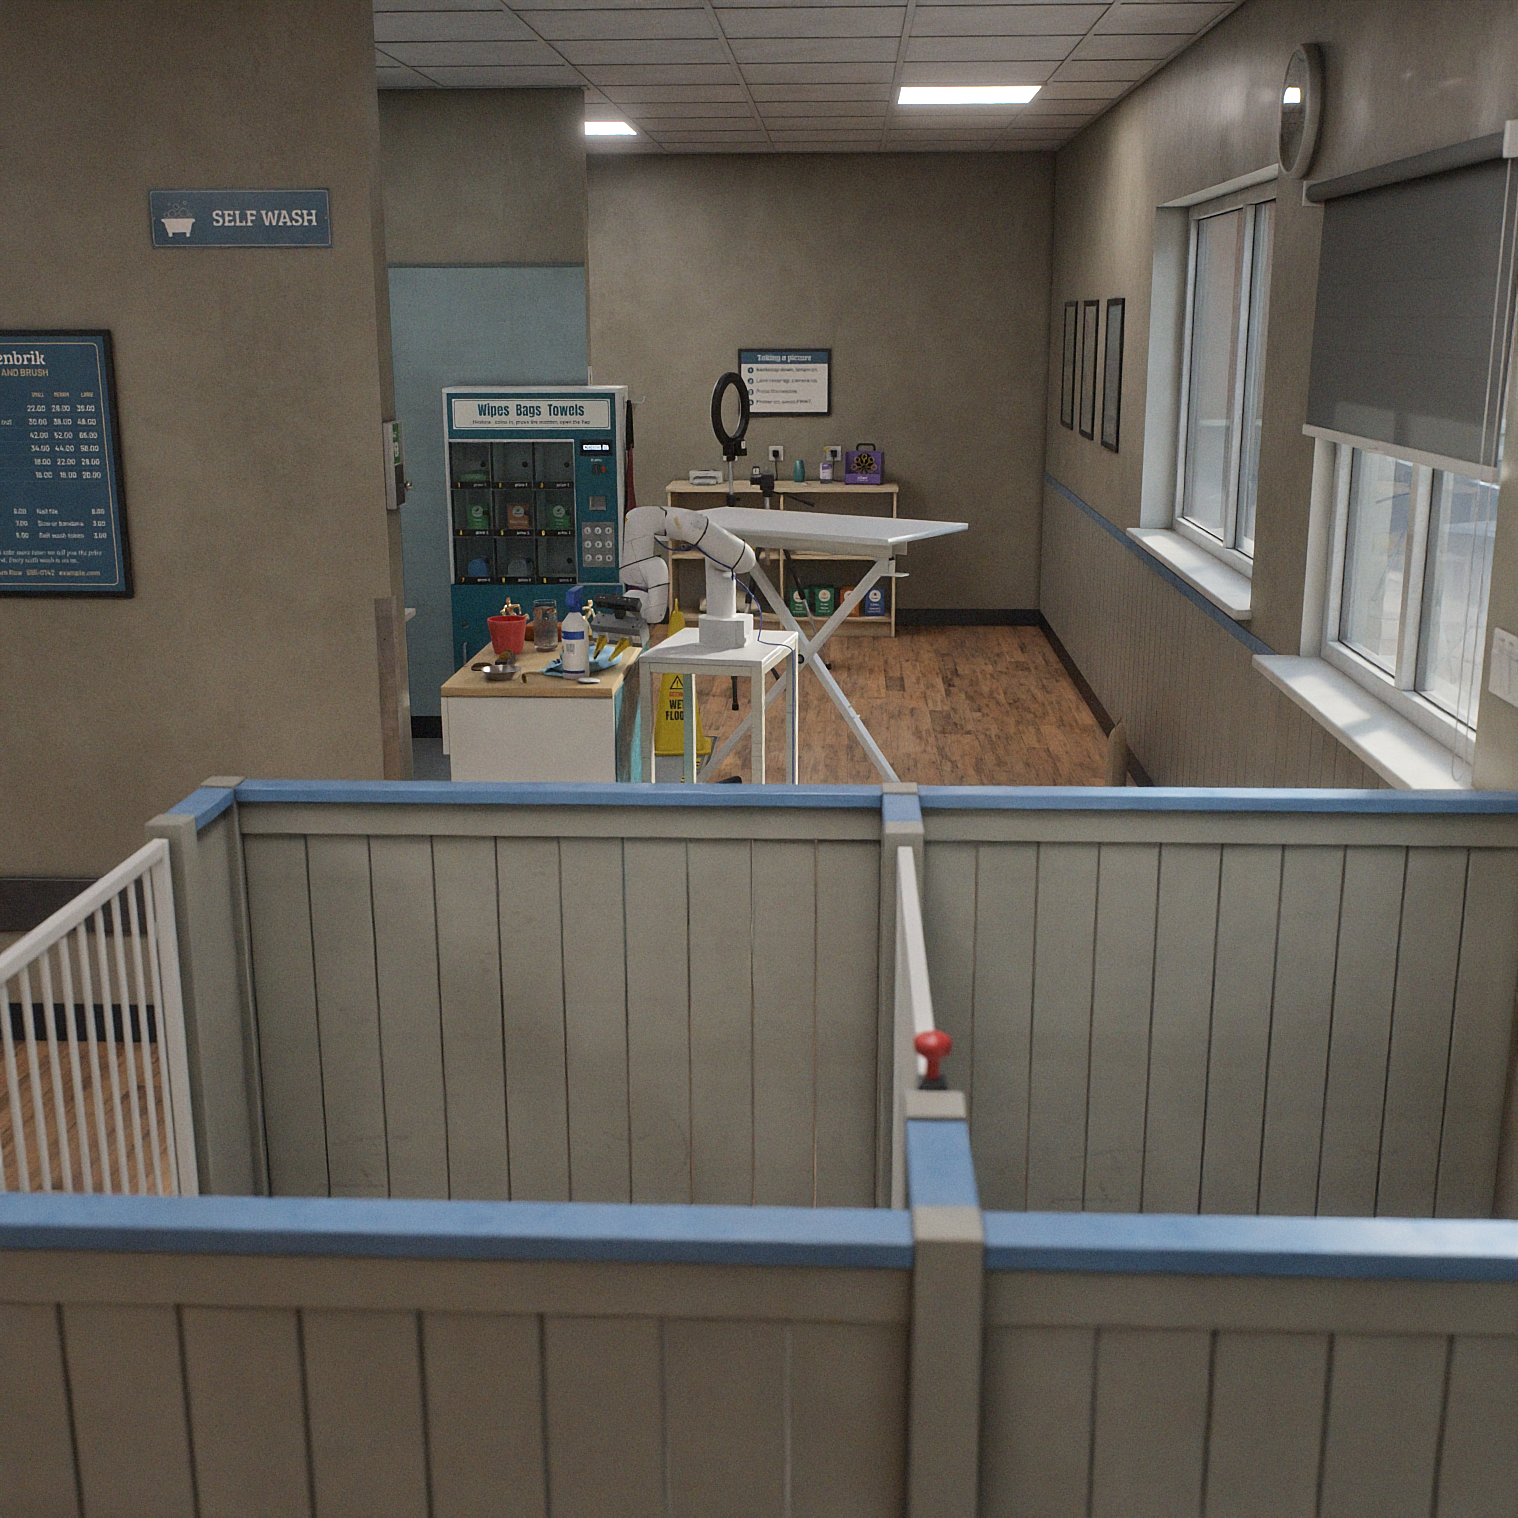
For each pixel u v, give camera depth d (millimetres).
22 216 4109
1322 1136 3135
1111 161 7961
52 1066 2426
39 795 4451
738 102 7772
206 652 4341
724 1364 1604
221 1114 3054
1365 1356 1572
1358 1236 1551
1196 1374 1584
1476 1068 3087
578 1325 1601
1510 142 3008
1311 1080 3106
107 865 4488
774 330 10382
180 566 4292
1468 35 3378
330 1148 3227
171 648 4343
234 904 3098
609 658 4600
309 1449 1652
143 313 4150
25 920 4515
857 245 10244
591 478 7299
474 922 3108
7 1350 1635
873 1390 1603
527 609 7426
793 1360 1600
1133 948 3063
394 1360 1619
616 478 7294
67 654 4359
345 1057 3182
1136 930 3055
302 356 4157
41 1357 1635
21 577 4302
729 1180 3205
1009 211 10160
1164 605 6508
